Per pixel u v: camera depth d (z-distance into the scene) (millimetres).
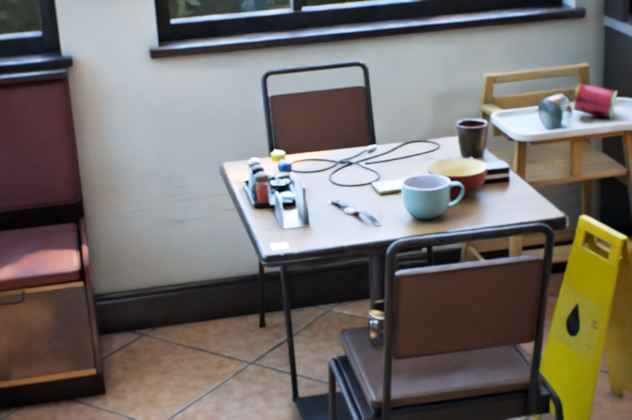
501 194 3128
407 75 4120
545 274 2536
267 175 3122
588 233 3347
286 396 3689
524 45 4173
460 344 2593
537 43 4181
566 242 4425
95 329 3650
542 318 2598
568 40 4201
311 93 3889
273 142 3885
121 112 3958
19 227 3977
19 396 3708
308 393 3700
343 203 3092
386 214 3035
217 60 3970
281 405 3639
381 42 4065
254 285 4223
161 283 4171
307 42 3982
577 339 3316
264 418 3571
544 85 4234
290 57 4017
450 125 4209
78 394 3746
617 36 4098
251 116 4052
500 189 3165
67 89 3837
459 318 2554
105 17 3853
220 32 4045
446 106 4184
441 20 4080
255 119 4058
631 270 3204
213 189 4104
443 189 2941
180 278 4180
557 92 4047
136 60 3916
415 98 4152
